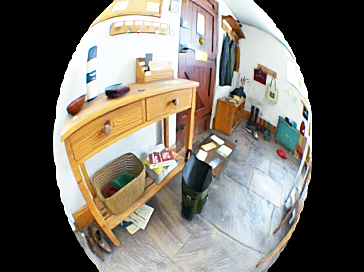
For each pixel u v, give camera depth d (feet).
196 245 2.462
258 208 3.138
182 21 2.952
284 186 3.650
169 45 2.994
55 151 0.913
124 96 1.536
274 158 5.277
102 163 2.453
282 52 4.579
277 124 7.077
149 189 2.750
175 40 3.079
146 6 1.793
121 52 2.005
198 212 2.914
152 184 2.877
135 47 2.234
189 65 4.137
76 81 1.278
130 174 2.593
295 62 3.419
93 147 1.252
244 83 8.200
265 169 4.623
